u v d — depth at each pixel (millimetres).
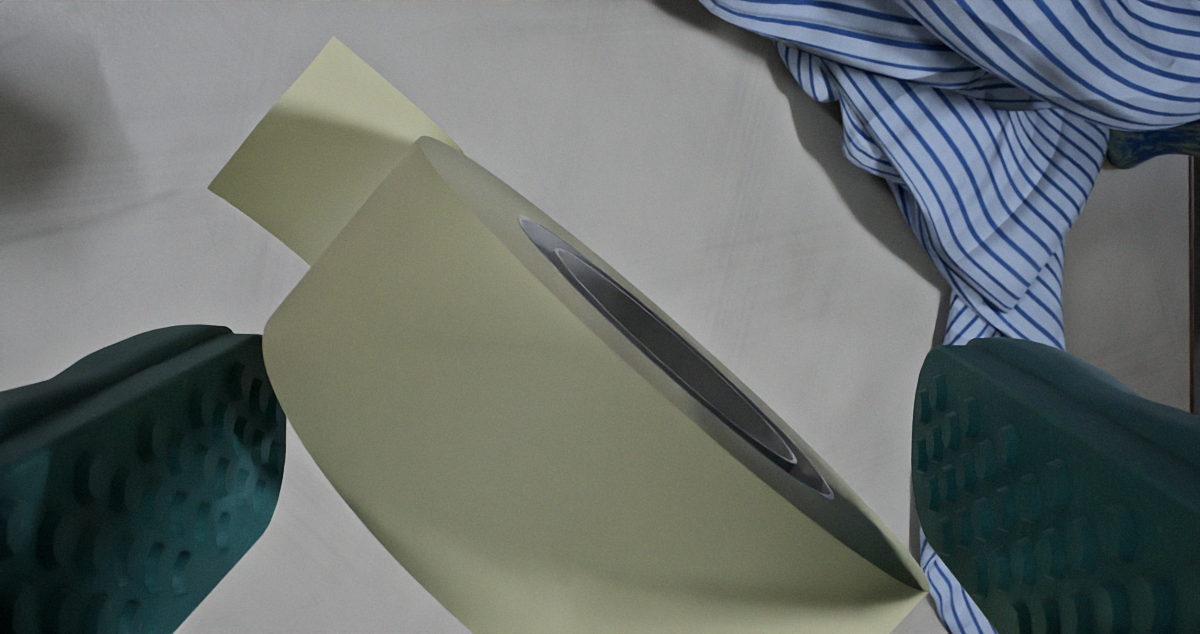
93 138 284
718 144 405
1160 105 336
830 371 469
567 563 70
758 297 435
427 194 79
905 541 529
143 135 290
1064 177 453
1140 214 583
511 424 71
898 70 359
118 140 287
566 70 360
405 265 77
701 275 415
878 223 465
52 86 276
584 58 363
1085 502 64
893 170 410
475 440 71
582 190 375
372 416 74
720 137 404
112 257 293
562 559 70
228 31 297
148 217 296
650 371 74
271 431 97
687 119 394
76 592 62
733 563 71
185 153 298
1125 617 58
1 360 283
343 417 75
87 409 66
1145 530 57
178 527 75
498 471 71
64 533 59
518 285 72
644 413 69
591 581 70
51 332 289
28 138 275
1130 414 67
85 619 63
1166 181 590
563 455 70
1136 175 572
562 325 70
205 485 80
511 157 356
